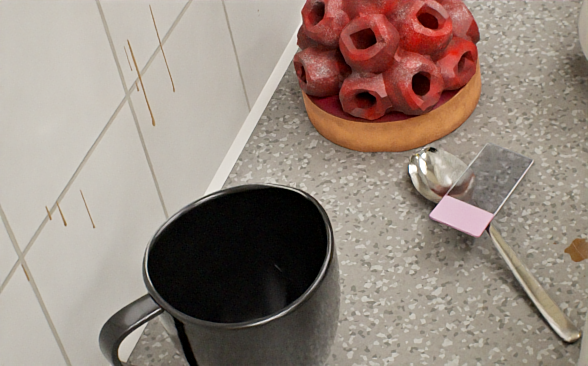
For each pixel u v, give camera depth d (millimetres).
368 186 662
